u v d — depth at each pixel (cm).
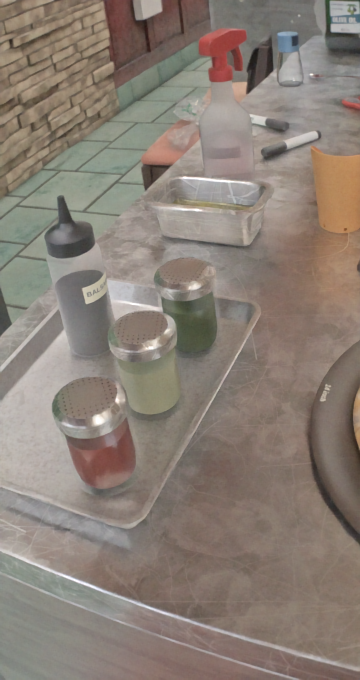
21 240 296.8
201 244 92.1
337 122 125.9
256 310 74.0
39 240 294.4
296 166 110.2
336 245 88.2
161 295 68.1
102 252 93.5
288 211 97.3
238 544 52.7
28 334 79.6
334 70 156.6
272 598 48.2
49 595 56.1
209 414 65.4
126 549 53.5
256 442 61.7
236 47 97.1
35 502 58.5
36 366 74.2
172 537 54.1
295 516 54.3
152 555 52.8
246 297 80.7
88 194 327.9
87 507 57.4
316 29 190.0
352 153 112.8
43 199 330.1
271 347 72.6
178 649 51.9
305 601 47.6
